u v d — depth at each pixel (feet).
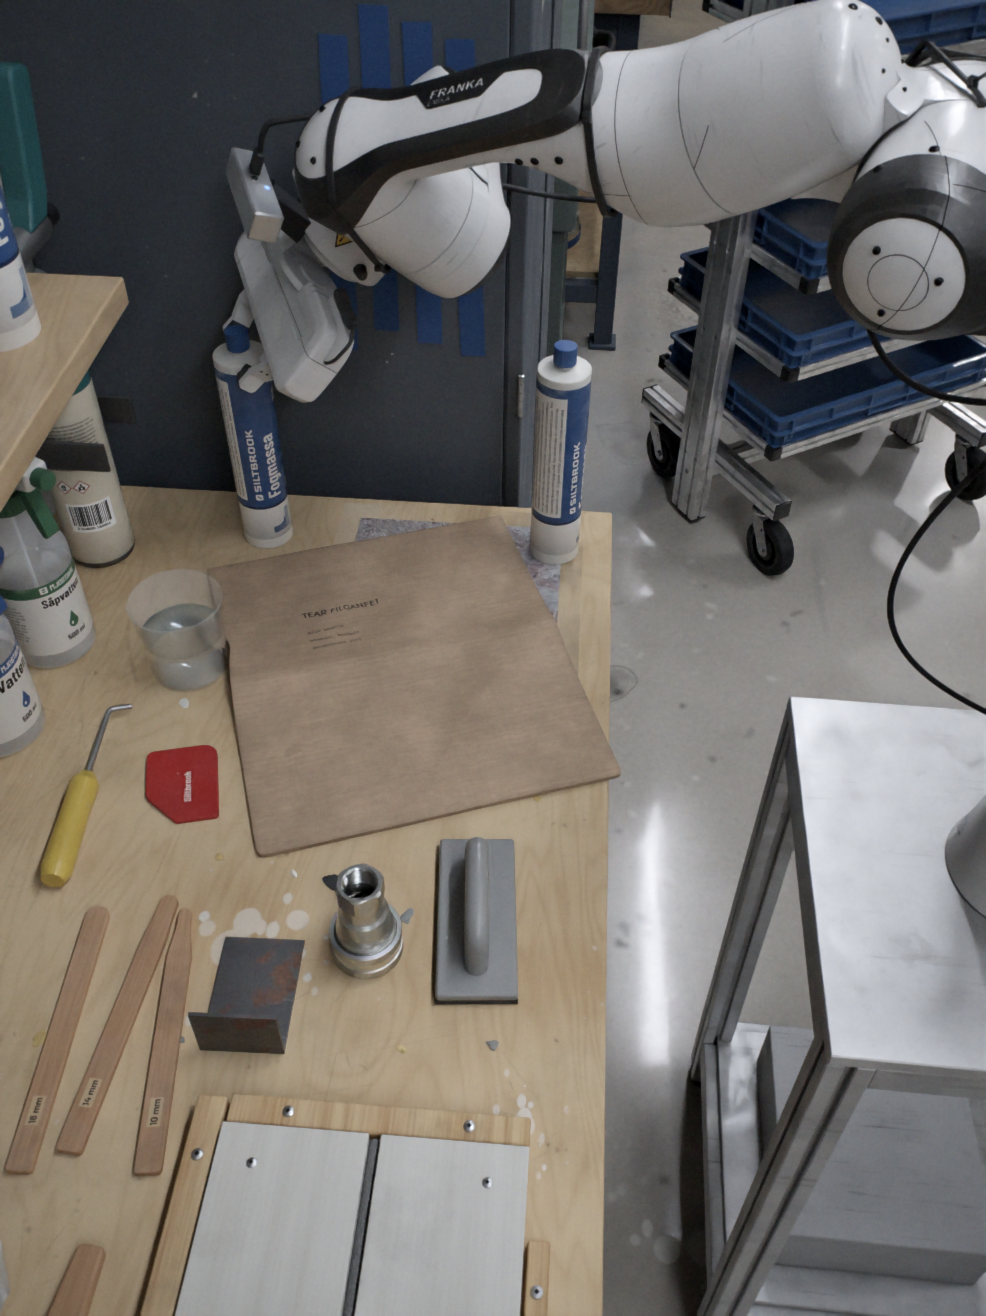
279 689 3.453
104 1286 2.337
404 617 3.704
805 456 9.439
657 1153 5.465
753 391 8.345
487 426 4.121
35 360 2.337
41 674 3.540
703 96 2.282
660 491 9.092
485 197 2.930
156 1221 2.425
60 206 3.670
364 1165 2.434
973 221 2.024
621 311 11.089
